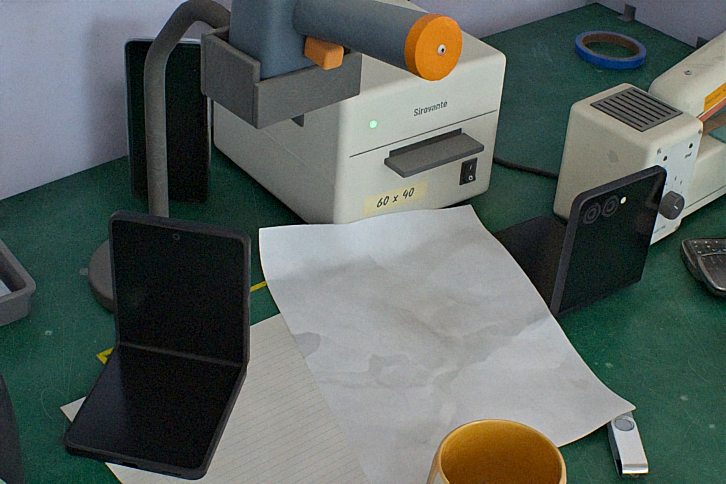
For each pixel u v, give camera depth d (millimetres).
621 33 1449
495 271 972
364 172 956
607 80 1326
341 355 880
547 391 861
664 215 995
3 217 1007
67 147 1058
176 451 769
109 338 879
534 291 947
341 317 920
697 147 995
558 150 1176
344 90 721
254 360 869
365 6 627
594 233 892
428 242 1014
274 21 658
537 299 940
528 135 1198
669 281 993
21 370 839
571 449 810
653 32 1462
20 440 777
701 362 901
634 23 1482
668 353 908
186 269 811
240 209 1043
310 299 937
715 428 835
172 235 797
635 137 952
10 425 687
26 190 1048
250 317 914
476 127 1017
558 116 1239
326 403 835
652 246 1038
